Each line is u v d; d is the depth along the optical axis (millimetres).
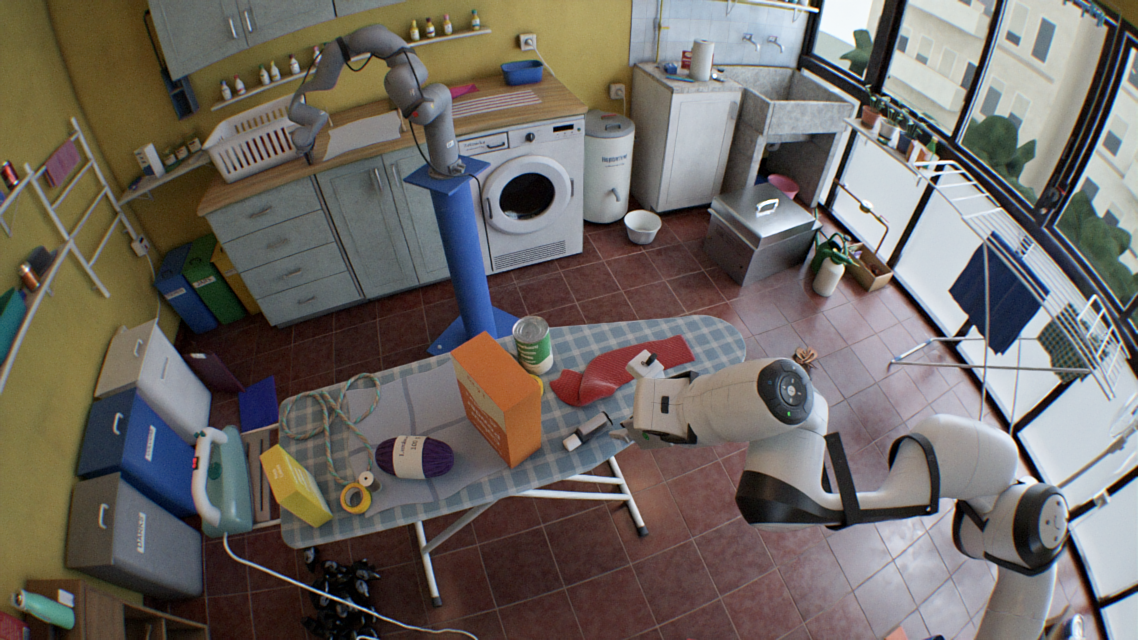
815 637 1275
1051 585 293
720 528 1588
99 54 1093
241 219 1651
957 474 396
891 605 1297
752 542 1542
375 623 1357
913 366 2030
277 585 1405
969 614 1180
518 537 1591
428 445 804
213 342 2198
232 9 1179
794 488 431
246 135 1484
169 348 1635
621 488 1687
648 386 533
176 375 1656
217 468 748
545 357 958
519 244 2364
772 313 2276
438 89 1209
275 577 1425
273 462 692
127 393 1291
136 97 1383
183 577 1241
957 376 1972
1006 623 314
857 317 2256
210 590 1341
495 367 734
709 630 1343
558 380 980
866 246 2486
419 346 2165
